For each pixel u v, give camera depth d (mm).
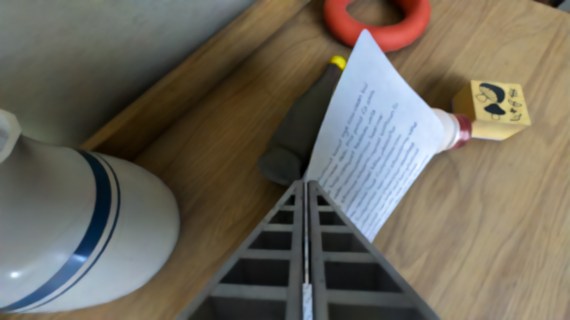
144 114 246
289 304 51
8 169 82
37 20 168
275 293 54
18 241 97
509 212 225
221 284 57
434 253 215
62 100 210
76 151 143
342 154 136
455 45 309
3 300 108
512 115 227
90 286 135
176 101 269
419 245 218
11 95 181
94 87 225
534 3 330
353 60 132
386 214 180
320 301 51
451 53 304
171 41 258
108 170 149
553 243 212
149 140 272
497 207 227
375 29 287
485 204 229
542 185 233
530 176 237
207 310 55
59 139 228
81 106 226
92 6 188
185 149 273
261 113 286
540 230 217
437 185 239
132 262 153
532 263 207
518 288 201
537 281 202
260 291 55
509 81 282
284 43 330
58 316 214
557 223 219
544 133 254
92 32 198
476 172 242
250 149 268
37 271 109
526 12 324
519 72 286
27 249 102
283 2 312
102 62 217
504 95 236
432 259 213
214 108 294
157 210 173
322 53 318
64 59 194
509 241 215
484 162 245
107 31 206
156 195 178
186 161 267
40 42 176
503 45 304
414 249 217
